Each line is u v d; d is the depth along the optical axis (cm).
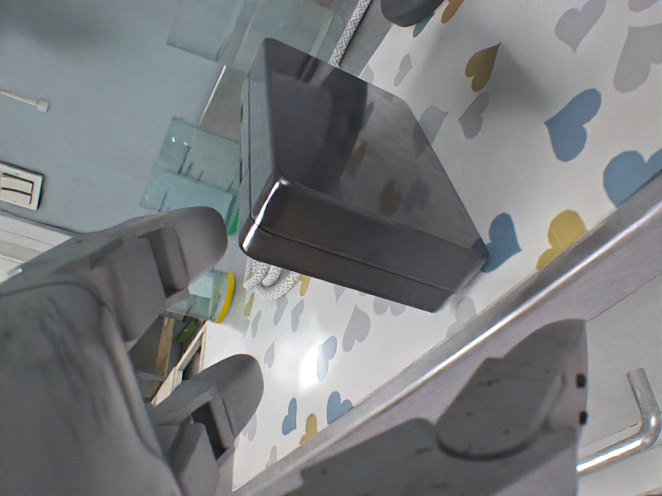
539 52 23.7
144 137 77.0
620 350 25.1
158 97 71.9
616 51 19.4
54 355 6.6
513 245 21.8
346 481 7.1
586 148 19.6
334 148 22.4
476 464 6.9
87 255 11.5
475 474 6.7
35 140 76.3
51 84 69.2
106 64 67.4
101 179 83.0
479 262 21.9
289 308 42.9
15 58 65.7
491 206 23.9
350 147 23.4
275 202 18.8
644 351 25.4
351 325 32.6
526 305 20.5
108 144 77.7
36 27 62.6
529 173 22.2
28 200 83.9
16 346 6.6
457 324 23.6
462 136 27.7
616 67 19.2
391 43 40.1
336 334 34.1
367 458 7.5
